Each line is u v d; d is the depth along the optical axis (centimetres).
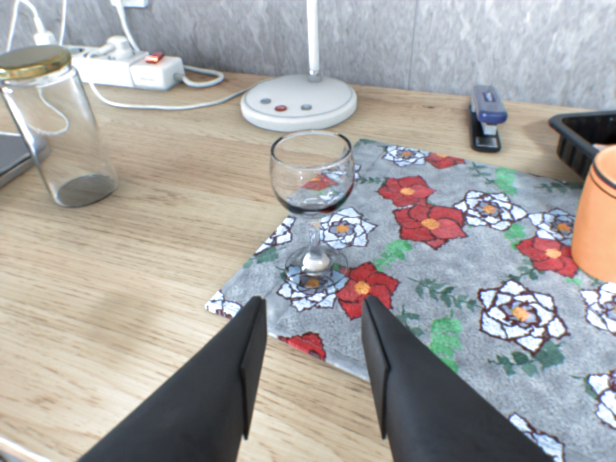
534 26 56.7
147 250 39.8
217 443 7.6
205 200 45.4
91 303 35.1
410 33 62.5
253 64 74.2
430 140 53.3
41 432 26.9
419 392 8.7
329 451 25.5
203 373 9.4
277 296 34.2
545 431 25.4
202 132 57.3
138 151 54.1
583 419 25.8
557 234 38.6
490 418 7.8
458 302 33.0
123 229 42.3
